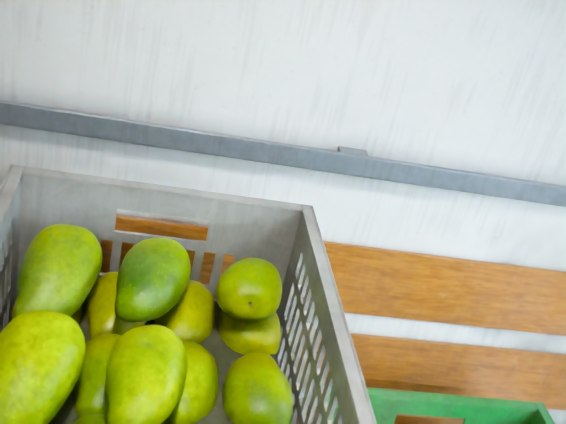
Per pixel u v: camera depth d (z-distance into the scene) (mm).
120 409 643
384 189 1047
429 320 1170
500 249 1124
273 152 970
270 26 911
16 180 826
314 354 778
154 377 661
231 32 909
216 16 897
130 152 973
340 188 1038
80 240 802
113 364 681
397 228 1083
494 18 939
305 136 991
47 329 666
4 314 857
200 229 1038
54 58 900
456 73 971
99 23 885
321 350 750
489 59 966
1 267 790
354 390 645
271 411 756
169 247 833
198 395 753
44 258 773
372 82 964
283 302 949
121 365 673
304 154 977
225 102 954
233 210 902
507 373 1248
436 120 1002
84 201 872
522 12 940
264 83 947
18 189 831
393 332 1182
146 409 646
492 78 980
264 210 907
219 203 895
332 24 919
